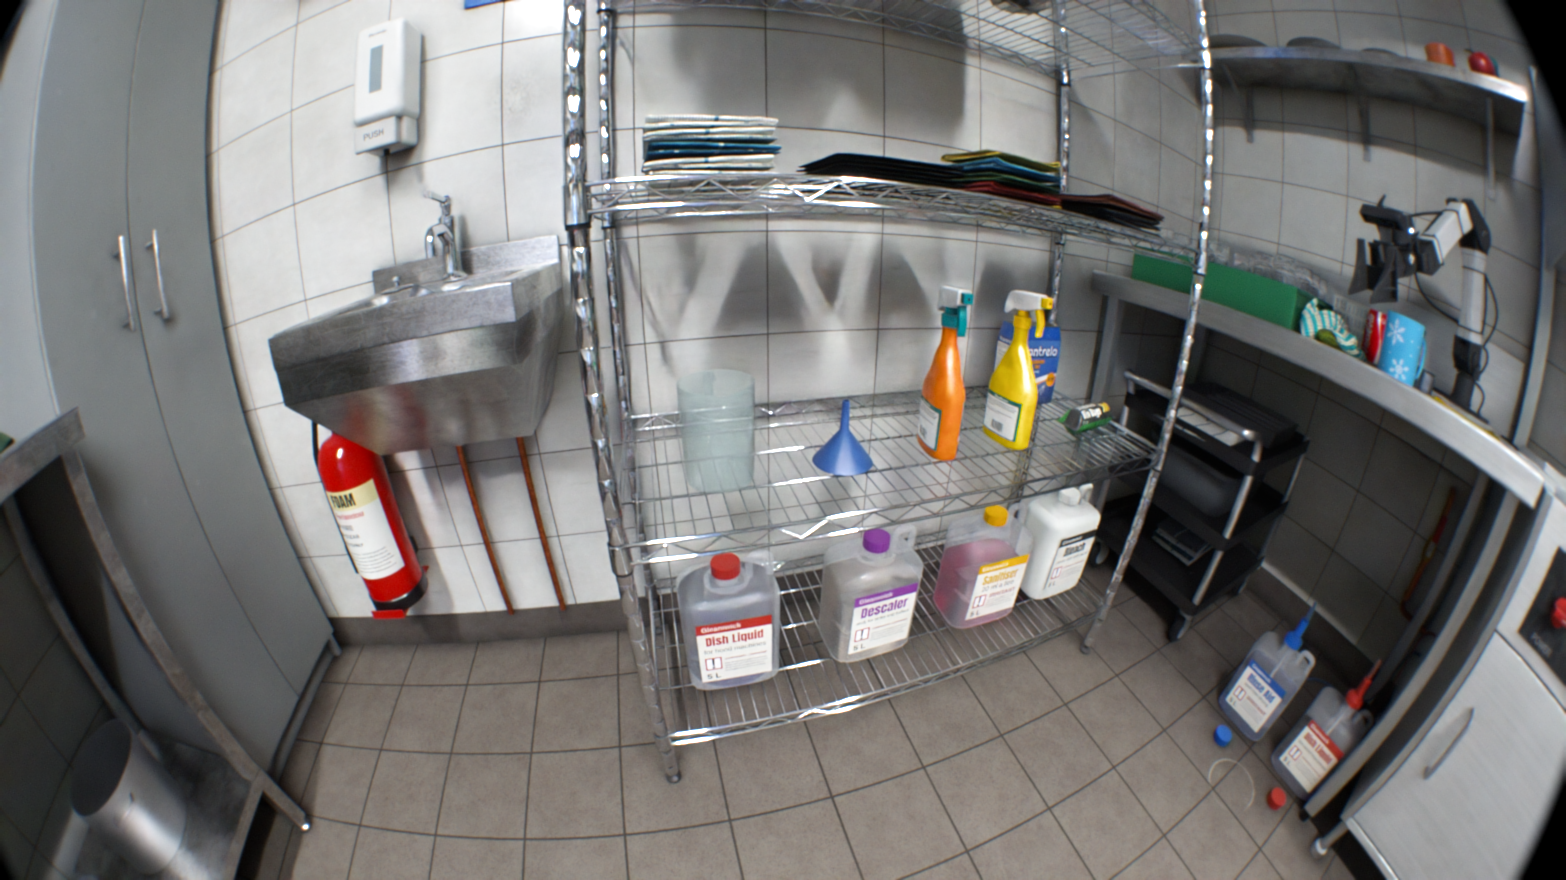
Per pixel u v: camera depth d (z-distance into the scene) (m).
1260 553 1.025
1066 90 0.847
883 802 0.777
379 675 0.952
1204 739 0.724
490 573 1.046
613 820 0.739
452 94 0.635
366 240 0.693
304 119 0.538
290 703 0.700
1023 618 1.189
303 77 0.496
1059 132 0.921
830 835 0.724
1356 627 0.660
